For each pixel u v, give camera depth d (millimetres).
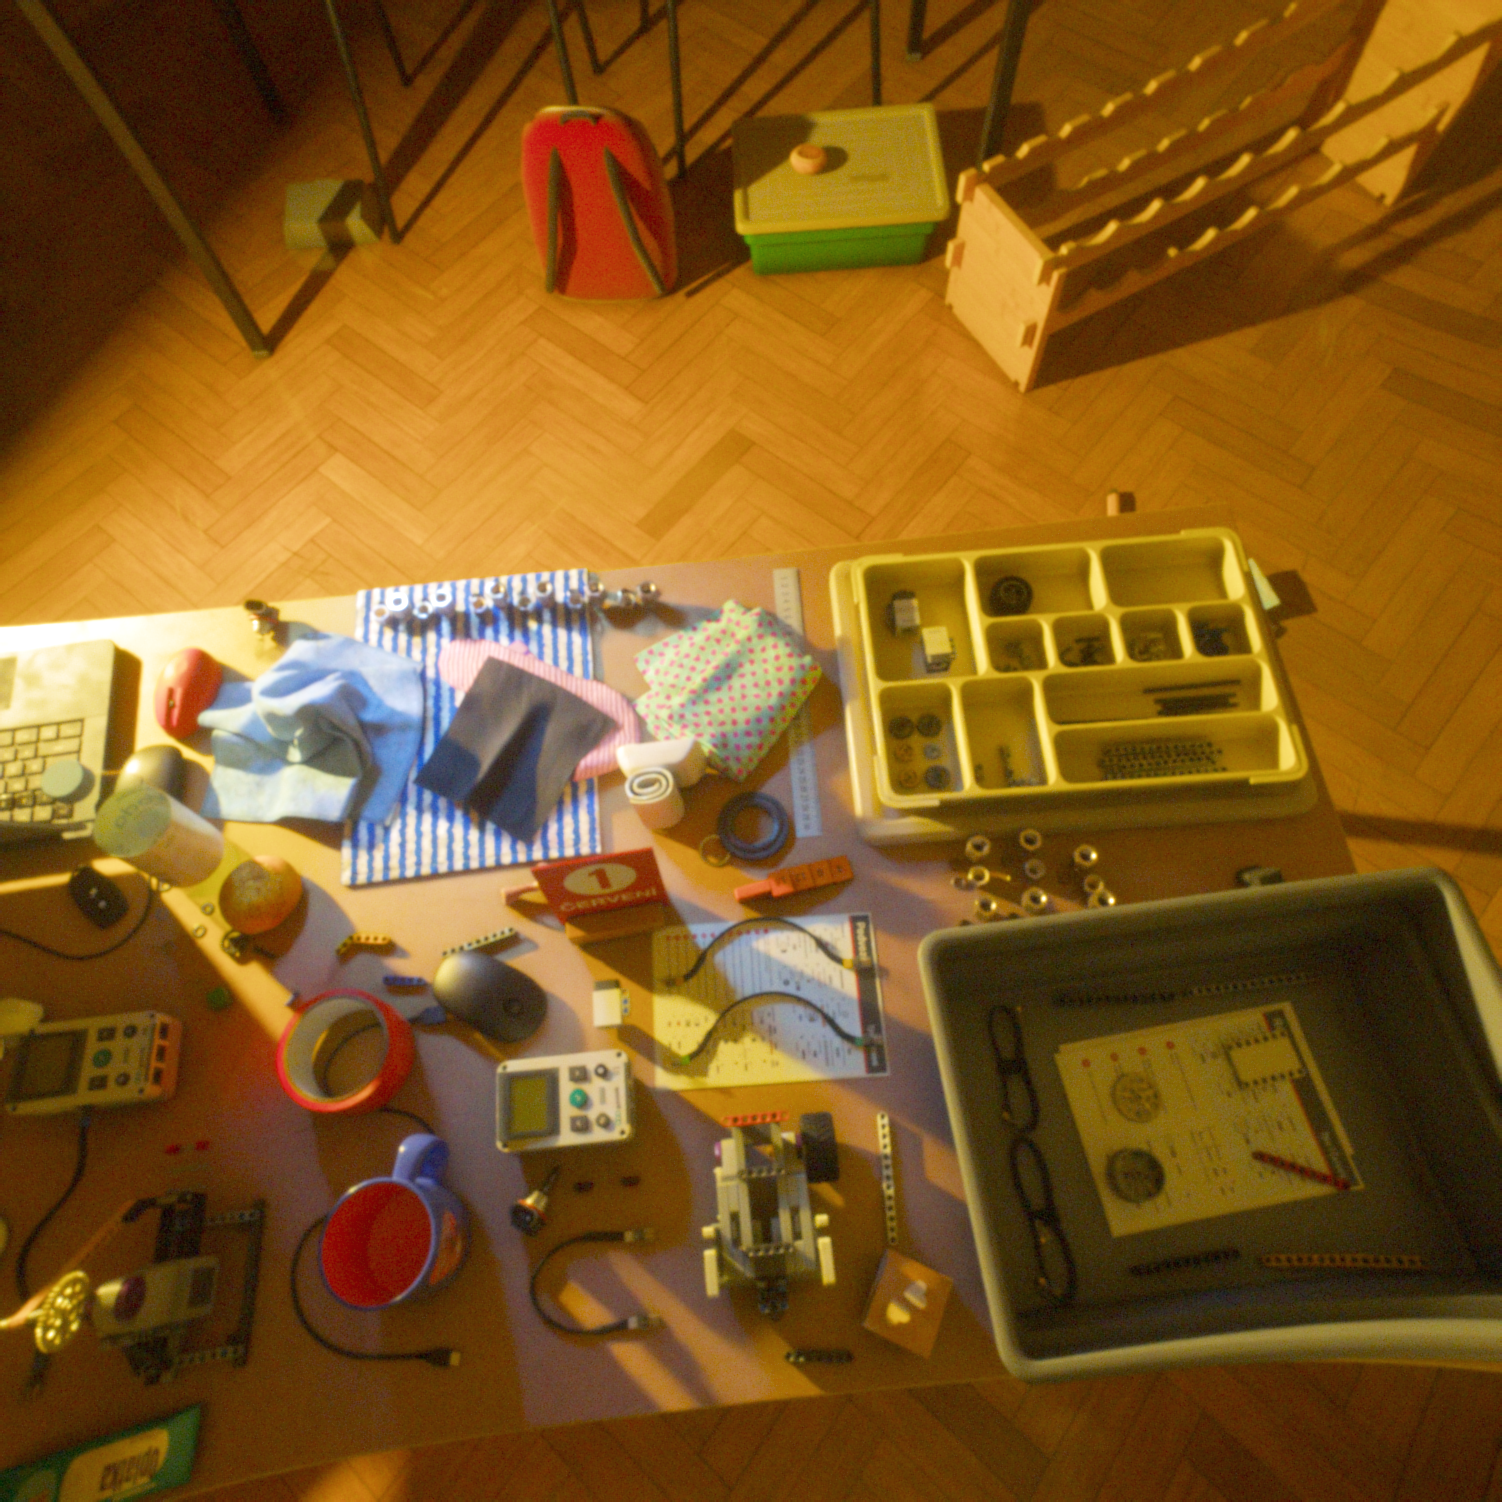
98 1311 766
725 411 2174
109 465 2179
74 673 1129
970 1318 865
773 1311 826
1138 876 1007
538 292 2327
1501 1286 822
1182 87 2071
